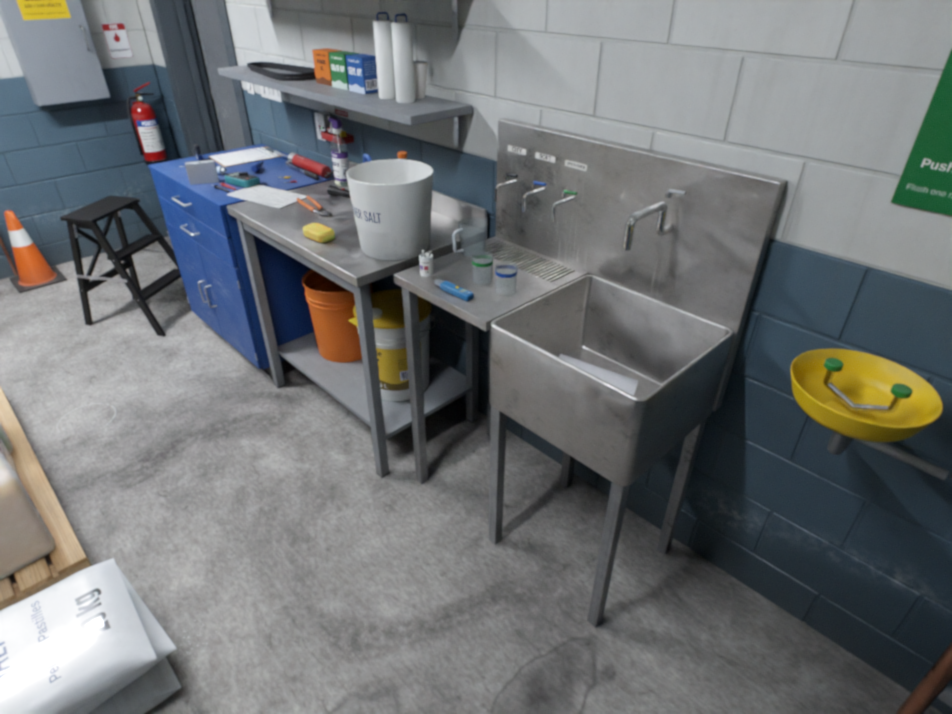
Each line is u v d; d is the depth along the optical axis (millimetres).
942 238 1241
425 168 2009
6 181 3705
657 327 1785
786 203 1436
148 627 1669
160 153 4087
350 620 1884
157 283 3367
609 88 1656
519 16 1777
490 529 2107
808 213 1410
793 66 1315
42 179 3827
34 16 3393
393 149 2465
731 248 1537
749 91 1400
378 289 2994
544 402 1599
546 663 1770
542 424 1642
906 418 1262
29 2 3354
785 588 1880
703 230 1573
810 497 1694
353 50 2406
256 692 1699
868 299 1387
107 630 1534
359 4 2272
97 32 3722
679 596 1958
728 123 1465
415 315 1961
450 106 2012
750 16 1339
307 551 2104
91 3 3643
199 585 1989
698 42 1440
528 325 1775
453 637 1838
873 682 1725
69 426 2666
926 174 1214
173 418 2714
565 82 1750
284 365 2985
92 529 2184
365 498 2312
